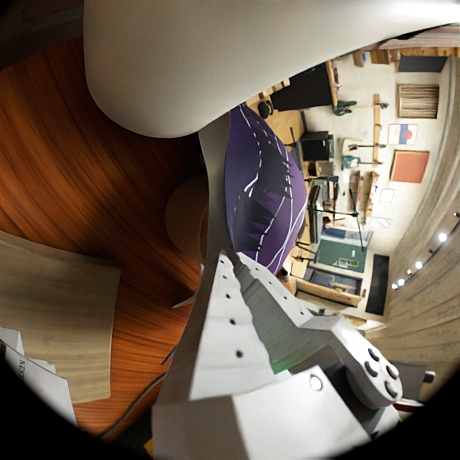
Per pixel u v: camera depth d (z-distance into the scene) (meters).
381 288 3.089
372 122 2.347
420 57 1.013
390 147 2.356
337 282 5.597
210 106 0.059
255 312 0.056
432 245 1.637
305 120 3.210
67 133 0.065
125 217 0.101
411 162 2.116
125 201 0.101
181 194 0.120
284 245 0.122
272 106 1.967
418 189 2.298
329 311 3.633
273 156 0.125
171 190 0.131
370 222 3.689
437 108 1.284
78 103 0.067
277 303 0.051
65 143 0.065
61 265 0.054
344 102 2.376
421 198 2.322
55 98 0.055
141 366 0.091
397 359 1.044
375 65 1.702
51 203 0.060
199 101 0.053
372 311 2.743
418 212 2.441
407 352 0.963
